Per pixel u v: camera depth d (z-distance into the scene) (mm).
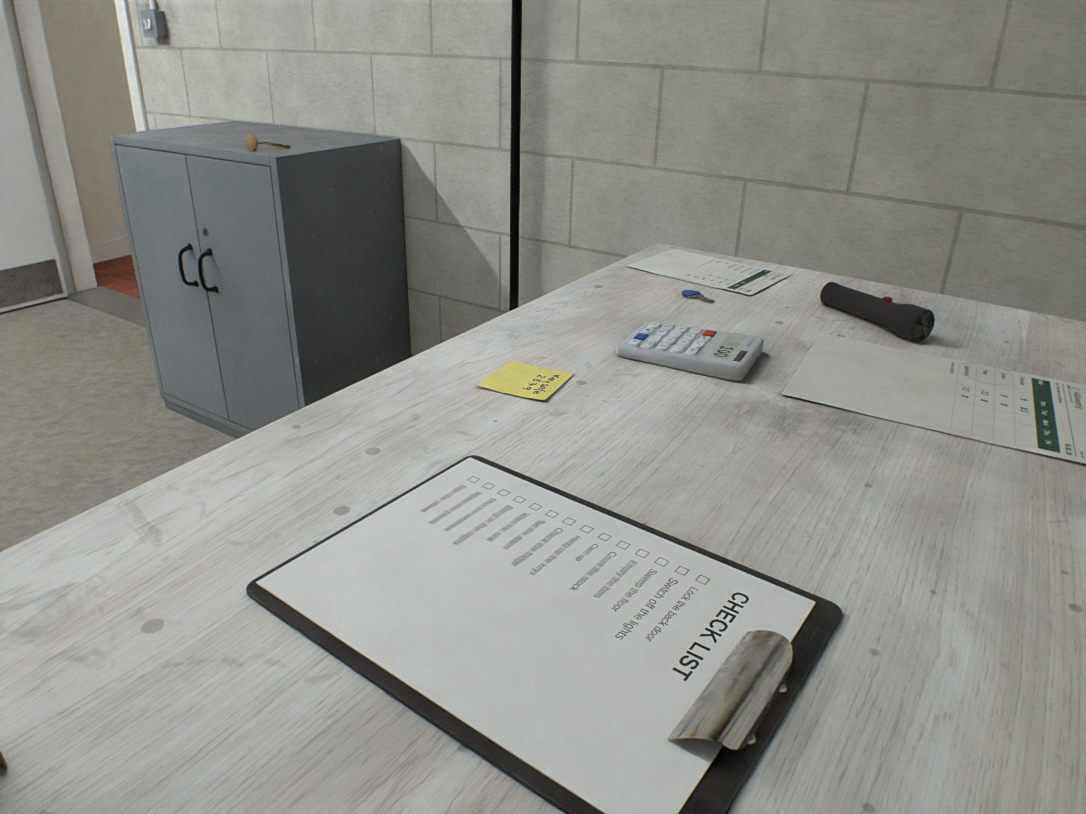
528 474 636
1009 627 480
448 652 447
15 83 3182
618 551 538
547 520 570
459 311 2318
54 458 2292
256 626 467
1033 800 367
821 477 642
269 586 494
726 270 1192
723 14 1609
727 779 374
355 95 2233
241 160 1929
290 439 679
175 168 2091
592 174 1914
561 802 361
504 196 2080
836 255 1665
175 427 2490
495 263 2179
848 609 494
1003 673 444
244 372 2259
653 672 436
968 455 682
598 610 482
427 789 369
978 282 1530
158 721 399
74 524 555
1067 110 1345
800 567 533
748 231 1753
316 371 2159
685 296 1067
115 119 4064
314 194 1989
